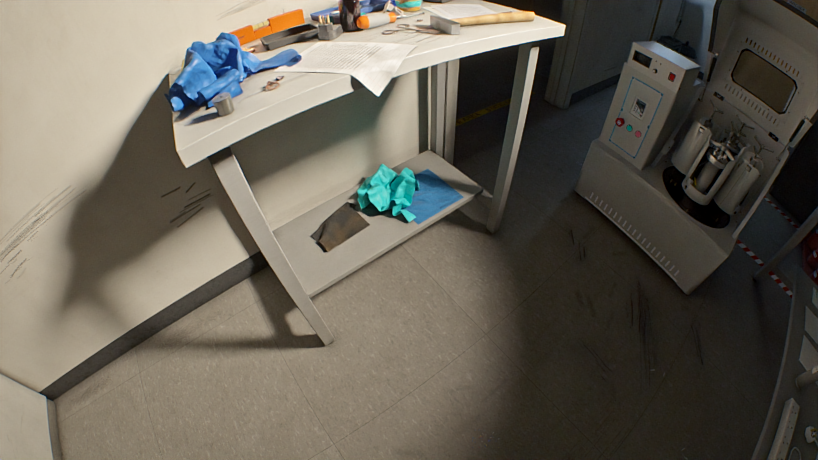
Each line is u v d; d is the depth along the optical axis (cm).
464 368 97.6
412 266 123.8
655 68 85.1
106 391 86.2
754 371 77.9
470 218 138.2
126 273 83.4
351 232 109.4
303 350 103.0
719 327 94.0
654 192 104.4
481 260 124.2
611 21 169.1
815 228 113.6
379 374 97.5
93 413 79.1
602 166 123.1
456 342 103.6
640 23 198.3
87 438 71.7
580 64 178.7
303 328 108.3
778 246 115.5
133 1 44.6
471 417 87.3
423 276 120.7
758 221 128.9
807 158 106.9
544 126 184.8
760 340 85.4
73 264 67.2
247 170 95.0
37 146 44.8
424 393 93.1
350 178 125.9
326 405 91.0
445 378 95.9
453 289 116.6
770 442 42.7
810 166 106.4
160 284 95.5
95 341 85.1
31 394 65.0
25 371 63.0
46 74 38.5
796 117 60.8
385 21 60.8
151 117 65.0
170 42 57.1
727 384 78.3
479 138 176.3
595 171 127.8
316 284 96.9
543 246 127.0
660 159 111.4
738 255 115.3
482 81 226.1
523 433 82.5
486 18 60.0
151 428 80.3
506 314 109.0
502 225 135.0
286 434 84.4
